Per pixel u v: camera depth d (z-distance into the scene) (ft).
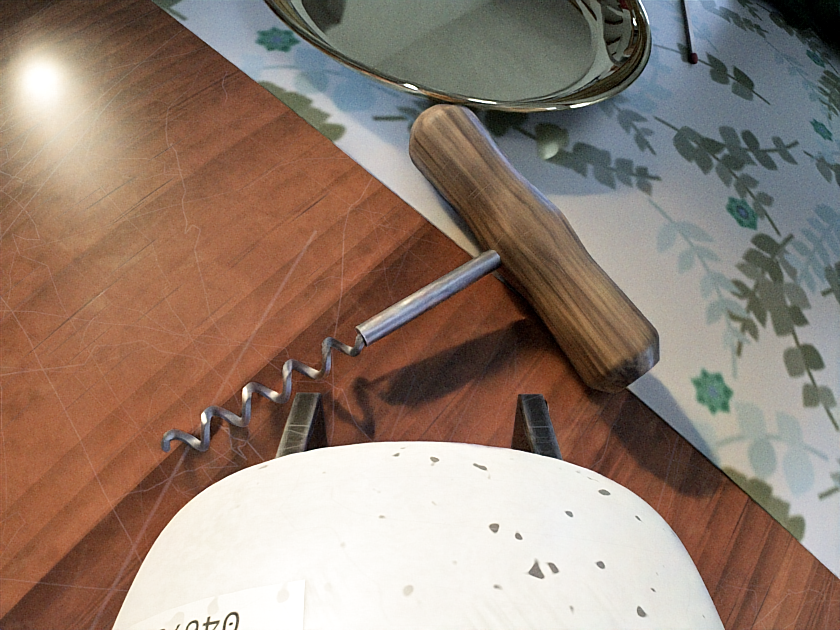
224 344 0.437
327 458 0.187
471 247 0.532
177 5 0.602
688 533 0.452
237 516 0.166
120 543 0.352
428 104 0.609
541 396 0.289
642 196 0.621
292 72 0.587
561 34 0.732
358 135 0.564
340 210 0.521
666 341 0.535
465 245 0.531
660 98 0.724
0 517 0.335
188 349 0.428
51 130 0.489
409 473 0.173
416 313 0.446
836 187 0.749
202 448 0.383
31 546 0.333
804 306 0.610
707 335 0.551
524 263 0.460
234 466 0.397
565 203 0.586
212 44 0.582
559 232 0.457
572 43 0.727
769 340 0.570
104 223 0.459
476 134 0.489
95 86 0.525
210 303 0.450
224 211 0.492
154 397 0.405
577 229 0.574
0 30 0.534
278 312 0.461
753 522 0.470
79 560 0.339
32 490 0.350
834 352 0.589
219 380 0.423
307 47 0.611
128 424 0.391
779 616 0.432
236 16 0.612
